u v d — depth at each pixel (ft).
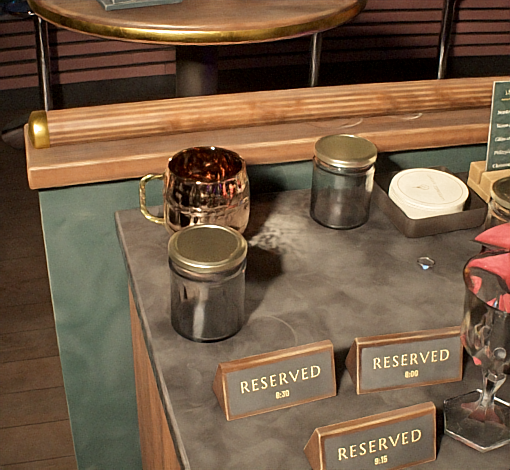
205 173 3.097
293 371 2.342
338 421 2.317
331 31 11.553
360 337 2.638
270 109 3.421
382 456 2.136
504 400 2.401
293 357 2.337
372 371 2.404
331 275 2.922
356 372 2.404
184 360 2.513
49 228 3.334
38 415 6.239
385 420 2.123
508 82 3.267
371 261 3.005
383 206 3.273
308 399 2.376
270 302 2.777
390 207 3.215
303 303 2.779
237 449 2.213
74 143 3.262
